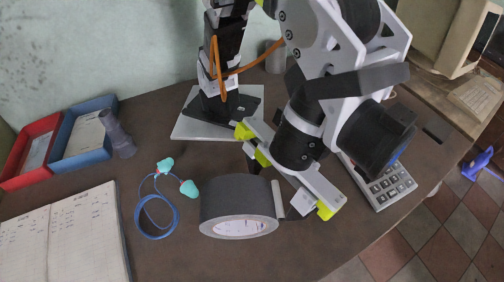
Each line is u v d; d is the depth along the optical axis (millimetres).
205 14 299
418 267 788
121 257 267
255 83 645
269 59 656
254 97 560
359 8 122
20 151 409
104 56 493
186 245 303
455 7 512
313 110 184
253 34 666
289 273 274
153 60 574
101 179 386
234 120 495
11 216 284
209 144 465
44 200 330
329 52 121
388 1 806
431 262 791
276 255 295
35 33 352
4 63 337
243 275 272
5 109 398
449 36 558
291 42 146
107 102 557
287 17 138
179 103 576
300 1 121
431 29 631
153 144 464
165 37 547
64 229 284
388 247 893
